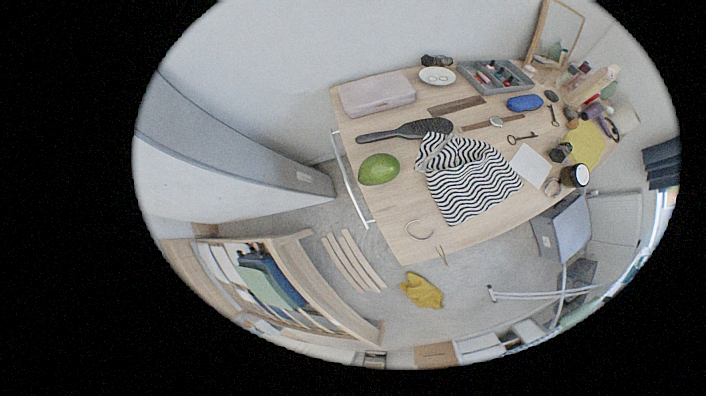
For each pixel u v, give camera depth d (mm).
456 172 340
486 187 360
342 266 898
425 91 445
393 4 209
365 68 446
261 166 460
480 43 413
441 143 393
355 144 401
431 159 382
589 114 367
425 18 277
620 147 503
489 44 421
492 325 545
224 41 106
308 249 955
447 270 896
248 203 563
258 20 113
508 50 461
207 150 230
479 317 647
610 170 630
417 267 915
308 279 592
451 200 351
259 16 103
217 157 265
